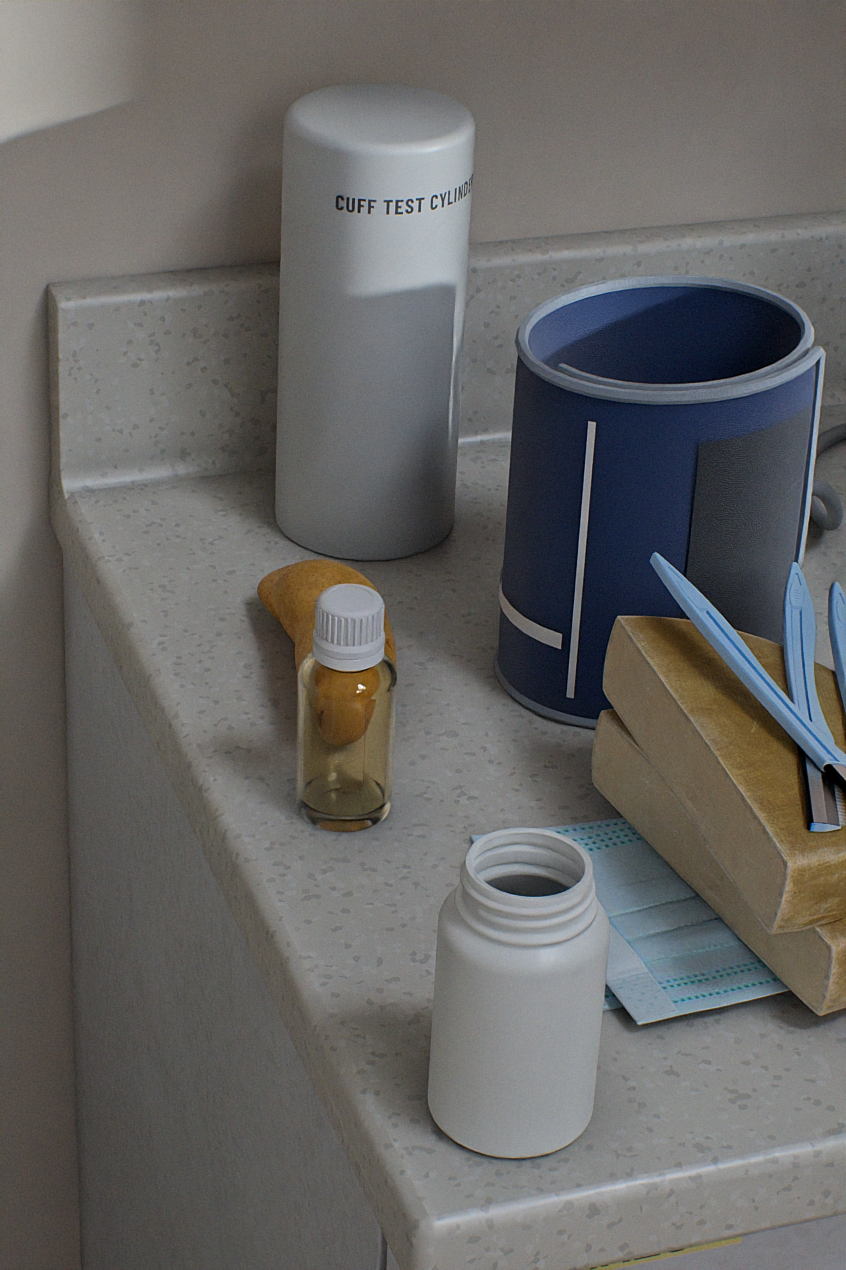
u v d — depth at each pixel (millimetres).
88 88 1091
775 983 881
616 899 912
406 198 1034
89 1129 1304
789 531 1005
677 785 902
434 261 1053
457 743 1000
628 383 951
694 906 910
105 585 1088
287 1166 944
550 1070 797
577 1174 810
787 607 952
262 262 1151
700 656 926
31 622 1199
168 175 1119
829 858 840
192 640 1051
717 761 875
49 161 1100
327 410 1078
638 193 1192
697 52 1168
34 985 1292
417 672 1039
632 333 1036
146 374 1137
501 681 1031
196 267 1143
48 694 1219
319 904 915
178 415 1150
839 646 935
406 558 1111
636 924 901
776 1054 860
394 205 1034
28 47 1075
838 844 846
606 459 959
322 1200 905
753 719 896
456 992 792
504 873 809
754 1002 881
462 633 1064
